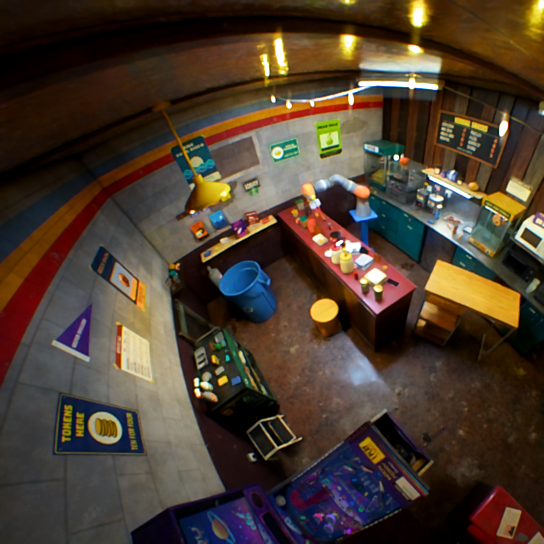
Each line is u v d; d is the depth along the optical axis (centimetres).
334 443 221.3
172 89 38.5
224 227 256.0
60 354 48.7
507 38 19.0
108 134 69.3
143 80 22.0
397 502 90.9
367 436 104.5
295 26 17.3
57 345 48.5
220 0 9.2
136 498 50.5
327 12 15.9
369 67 84.1
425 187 286.1
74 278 68.3
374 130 289.8
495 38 20.3
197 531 47.0
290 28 17.3
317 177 302.2
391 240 380.5
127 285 121.1
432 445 220.6
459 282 217.0
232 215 255.2
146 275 159.0
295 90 177.7
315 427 230.1
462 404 245.0
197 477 93.8
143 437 74.8
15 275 36.8
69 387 47.6
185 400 134.3
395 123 269.4
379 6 14.8
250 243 309.0
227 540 54.8
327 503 107.2
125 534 37.4
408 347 285.4
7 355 28.8
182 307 208.4
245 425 209.8
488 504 149.2
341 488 106.4
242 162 211.0
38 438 29.4
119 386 76.3
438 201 280.2
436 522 173.5
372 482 101.1
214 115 147.5
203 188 96.7
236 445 164.3
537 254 204.2
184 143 147.8
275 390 251.0
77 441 41.2
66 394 45.0
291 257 375.9
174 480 76.2
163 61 18.0
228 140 178.7
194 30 11.8
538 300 215.9
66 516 25.8
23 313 37.5
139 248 160.6
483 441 220.0
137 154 121.4
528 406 238.9
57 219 62.5
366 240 329.5
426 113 222.1
